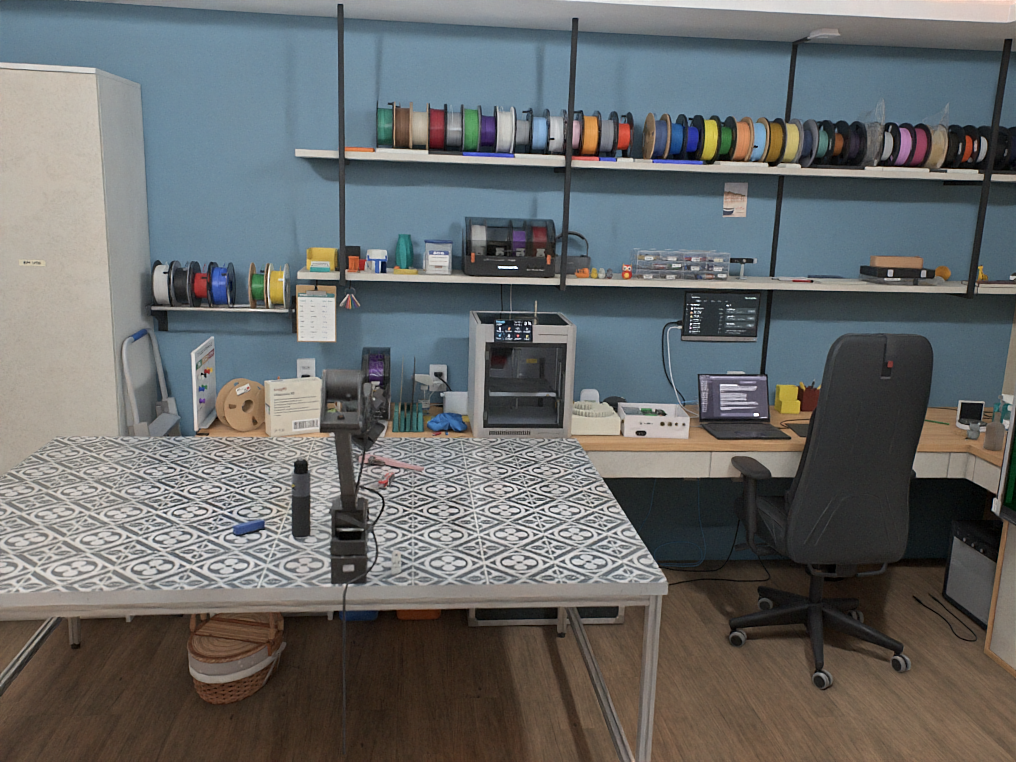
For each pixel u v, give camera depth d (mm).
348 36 3789
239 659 3083
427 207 3971
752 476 3445
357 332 4054
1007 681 3469
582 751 2934
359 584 2194
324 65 3802
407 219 3972
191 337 3980
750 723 3124
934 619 3947
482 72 3876
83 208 3303
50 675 3277
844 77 4048
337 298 4012
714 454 3673
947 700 3320
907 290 3986
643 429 3695
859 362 3122
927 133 3898
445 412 3936
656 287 4159
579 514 2712
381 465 3110
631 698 3246
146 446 3235
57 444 3225
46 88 3206
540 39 3873
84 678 3263
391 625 3711
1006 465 3407
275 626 3279
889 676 3466
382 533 2514
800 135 3820
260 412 3621
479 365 3507
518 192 3999
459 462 3173
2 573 2196
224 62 3759
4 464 3467
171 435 3982
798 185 4129
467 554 2392
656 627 2302
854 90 4065
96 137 3257
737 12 3373
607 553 2431
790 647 3653
